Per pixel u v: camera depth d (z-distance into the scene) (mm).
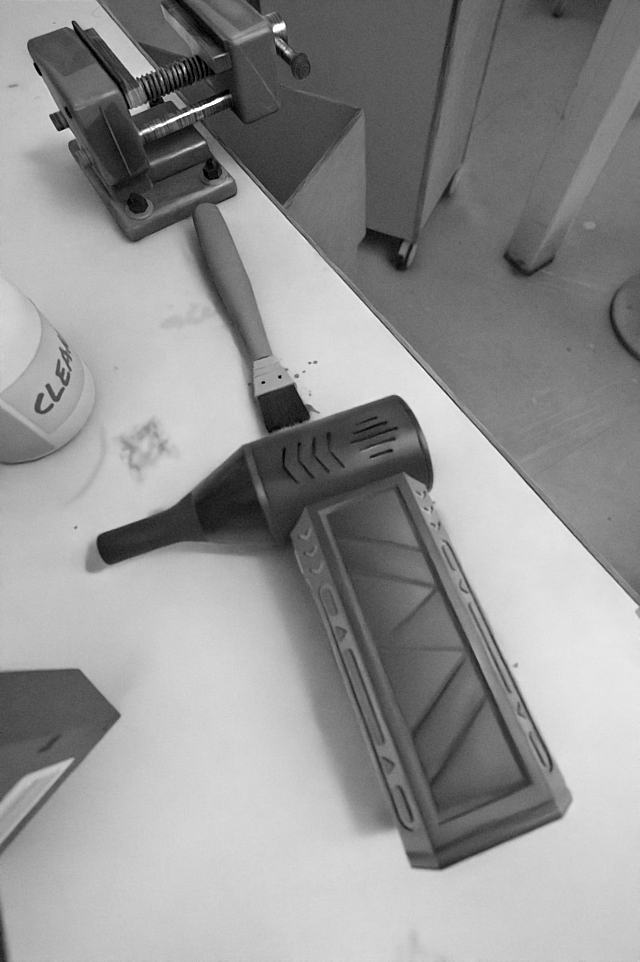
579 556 195
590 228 1389
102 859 162
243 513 168
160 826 164
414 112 1001
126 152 253
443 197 1473
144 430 228
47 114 335
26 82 351
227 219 285
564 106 1614
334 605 159
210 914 155
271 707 177
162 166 276
